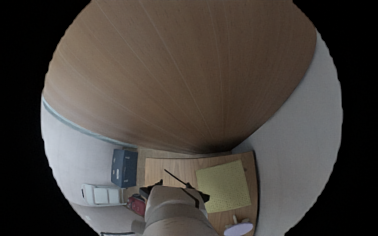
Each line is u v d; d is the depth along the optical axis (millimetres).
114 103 93
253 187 218
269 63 53
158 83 74
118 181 990
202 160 323
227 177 260
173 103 102
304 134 70
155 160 383
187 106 109
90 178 723
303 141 71
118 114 118
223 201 223
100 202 614
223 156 306
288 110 105
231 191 232
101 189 780
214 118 143
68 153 491
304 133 70
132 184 1142
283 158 119
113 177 1048
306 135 65
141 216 831
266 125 192
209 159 317
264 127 203
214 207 220
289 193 71
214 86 80
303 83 62
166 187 152
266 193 162
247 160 270
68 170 369
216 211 208
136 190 1160
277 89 79
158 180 334
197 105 108
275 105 111
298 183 59
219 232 160
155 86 77
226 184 249
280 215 59
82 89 60
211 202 232
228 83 77
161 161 372
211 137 265
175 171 333
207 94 90
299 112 80
